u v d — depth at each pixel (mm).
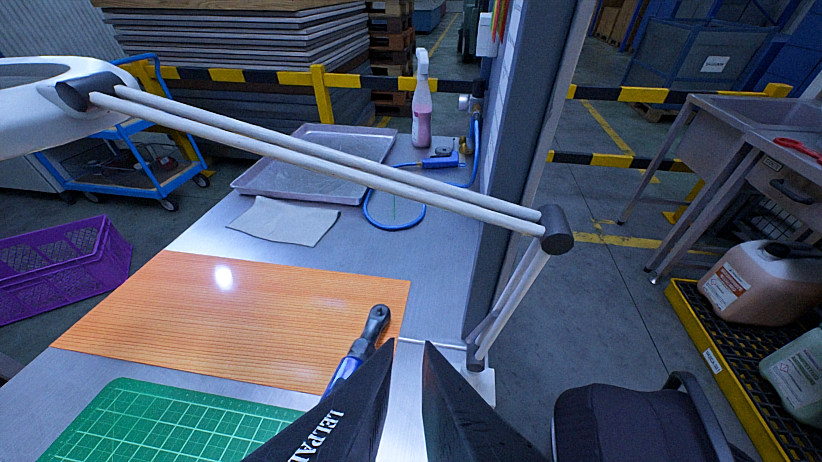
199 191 2402
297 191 773
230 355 434
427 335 463
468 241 630
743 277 1276
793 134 1136
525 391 1242
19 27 3190
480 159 894
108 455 342
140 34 2035
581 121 3646
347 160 215
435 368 81
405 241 629
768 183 1115
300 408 383
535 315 1525
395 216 696
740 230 2048
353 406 61
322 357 432
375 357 84
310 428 54
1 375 1063
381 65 3325
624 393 856
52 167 2036
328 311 492
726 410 1190
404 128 3447
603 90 1663
